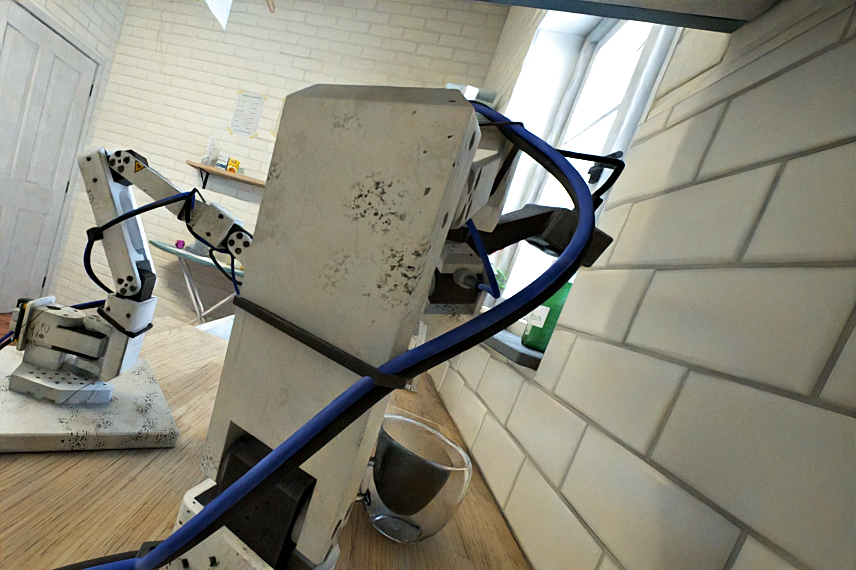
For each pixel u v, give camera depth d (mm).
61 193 2887
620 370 328
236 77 2663
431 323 266
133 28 2873
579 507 320
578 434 355
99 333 379
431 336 273
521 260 1181
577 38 1201
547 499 365
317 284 106
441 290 246
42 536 237
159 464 337
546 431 406
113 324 355
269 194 114
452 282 242
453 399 750
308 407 109
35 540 233
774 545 187
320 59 2504
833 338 192
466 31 2268
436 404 787
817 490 177
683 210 321
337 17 2469
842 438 175
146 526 269
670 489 247
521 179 1254
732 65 331
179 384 505
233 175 2510
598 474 312
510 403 507
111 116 2945
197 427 416
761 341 224
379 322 96
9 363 391
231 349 125
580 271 448
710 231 286
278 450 83
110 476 305
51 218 2876
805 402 195
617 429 309
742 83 305
